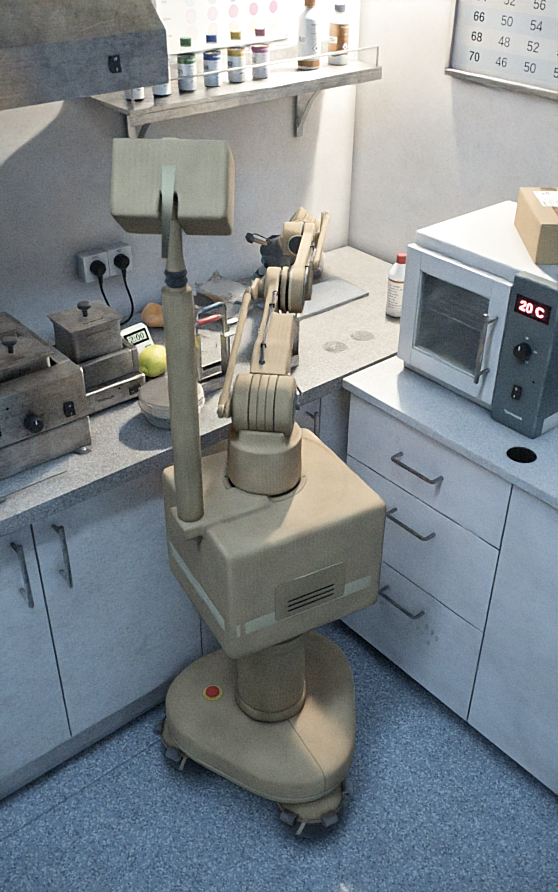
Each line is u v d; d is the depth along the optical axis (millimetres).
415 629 2373
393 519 2213
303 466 1894
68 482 1838
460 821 2206
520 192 2032
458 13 2296
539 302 1831
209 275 2626
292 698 2117
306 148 2653
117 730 2423
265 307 1904
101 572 2033
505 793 2272
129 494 1982
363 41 2588
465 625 2204
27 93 1564
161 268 2502
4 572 1848
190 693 2201
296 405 1748
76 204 2244
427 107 2496
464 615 2193
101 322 2009
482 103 2352
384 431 2177
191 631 2346
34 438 1848
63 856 2121
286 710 2124
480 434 2001
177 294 1463
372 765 2338
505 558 2008
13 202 2134
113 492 1948
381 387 2171
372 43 2565
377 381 2195
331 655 2308
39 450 1869
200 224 1398
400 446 2150
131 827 2185
